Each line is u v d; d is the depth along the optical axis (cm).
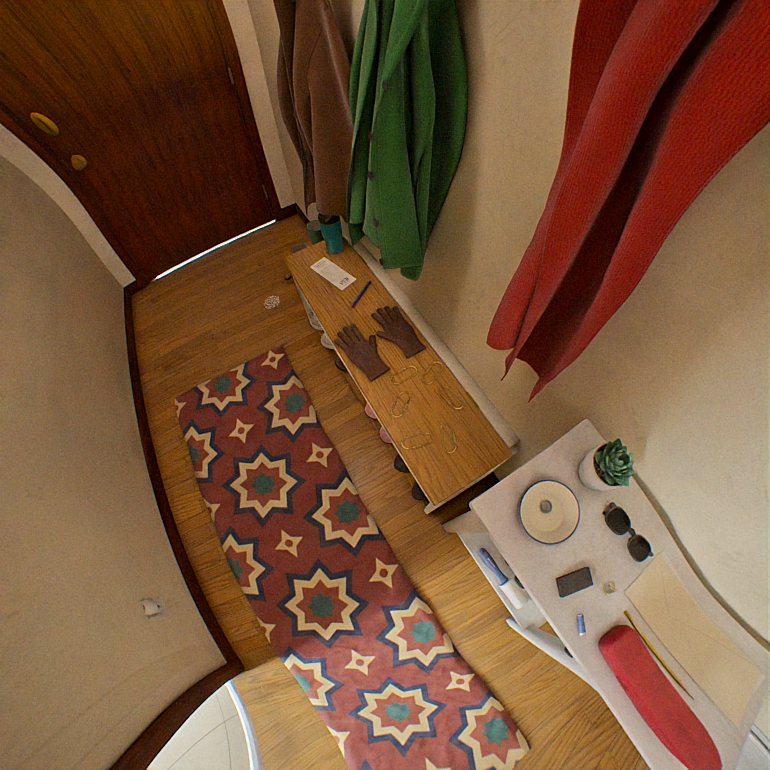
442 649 100.5
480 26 34.8
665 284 35.5
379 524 124.8
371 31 36.8
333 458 136.6
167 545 109.2
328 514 125.9
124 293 177.6
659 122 21.4
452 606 109.4
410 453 92.0
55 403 80.5
